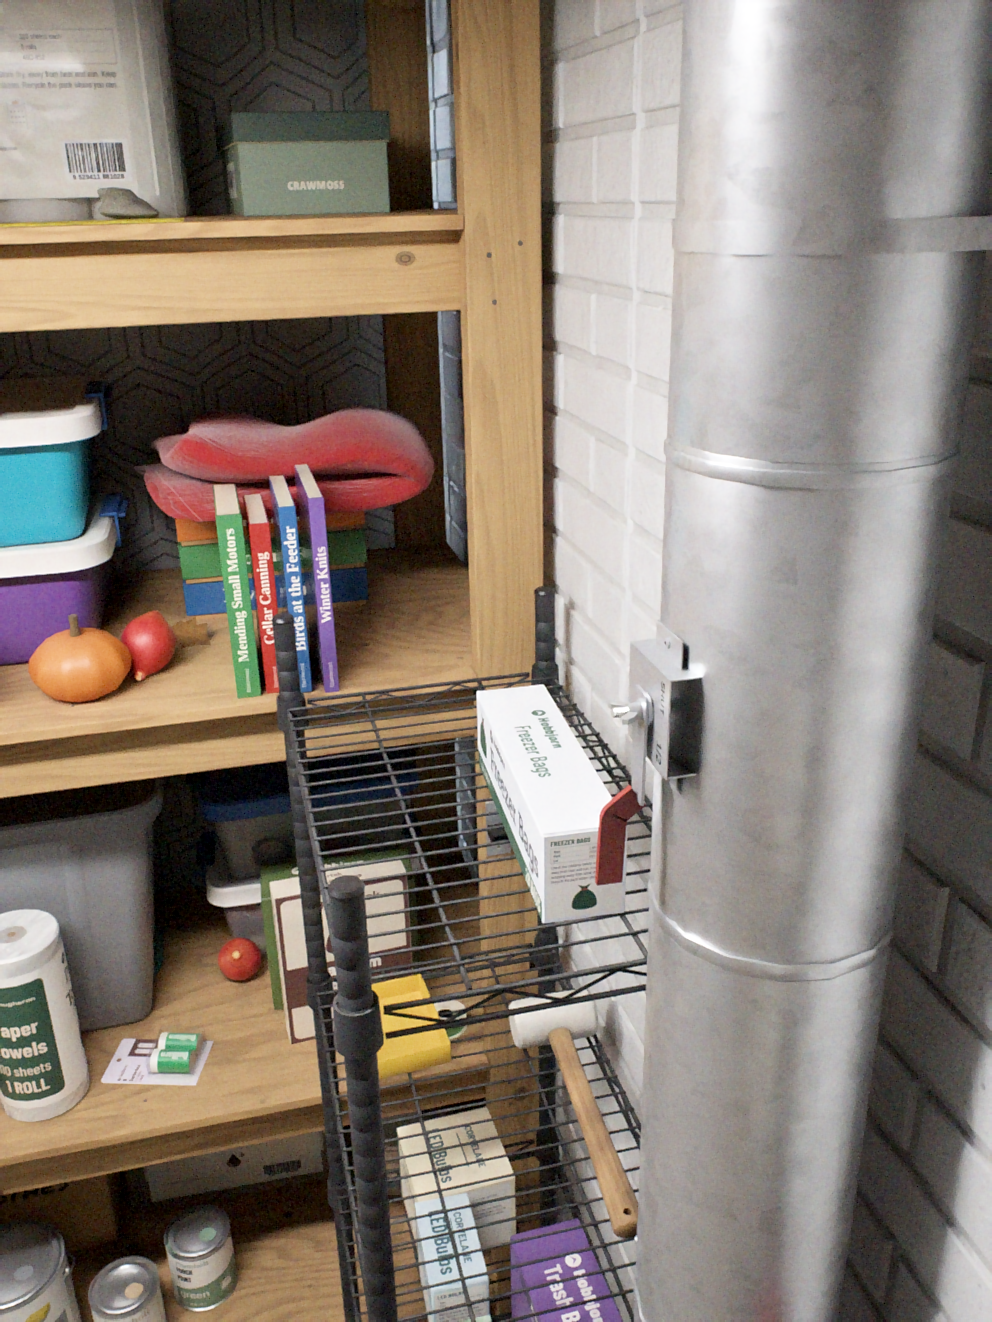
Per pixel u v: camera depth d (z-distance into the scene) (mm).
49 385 1689
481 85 1204
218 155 1832
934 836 707
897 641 578
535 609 1381
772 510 550
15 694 1443
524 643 1462
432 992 1861
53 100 1401
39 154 1419
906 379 521
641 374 1104
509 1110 1754
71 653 1375
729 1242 736
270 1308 1896
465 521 1959
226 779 1871
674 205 985
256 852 1923
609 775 1217
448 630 1618
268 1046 1751
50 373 1891
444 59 1721
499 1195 1504
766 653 578
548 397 1399
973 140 492
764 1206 717
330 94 1792
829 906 630
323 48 1765
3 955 1521
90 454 1676
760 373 530
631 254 1084
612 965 876
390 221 1232
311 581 1431
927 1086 756
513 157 1239
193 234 1190
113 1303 1784
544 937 1558
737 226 512
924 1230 771
